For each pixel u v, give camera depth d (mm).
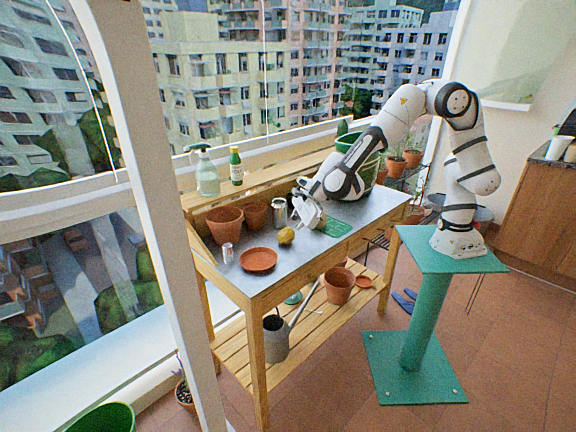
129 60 571
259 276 1051
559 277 2271
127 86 584
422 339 1538
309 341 1532
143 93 609
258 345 1106
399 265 2484
